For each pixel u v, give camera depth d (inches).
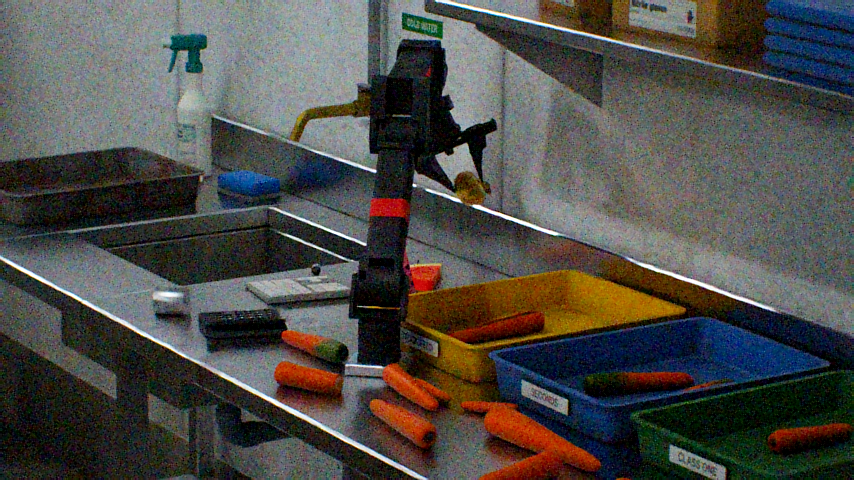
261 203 184.17
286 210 182.02
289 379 138.91
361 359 141.98
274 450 196.59
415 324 143.67
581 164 157.12
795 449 128.30
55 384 231.58
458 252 168.93
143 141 209.69
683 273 149.62
